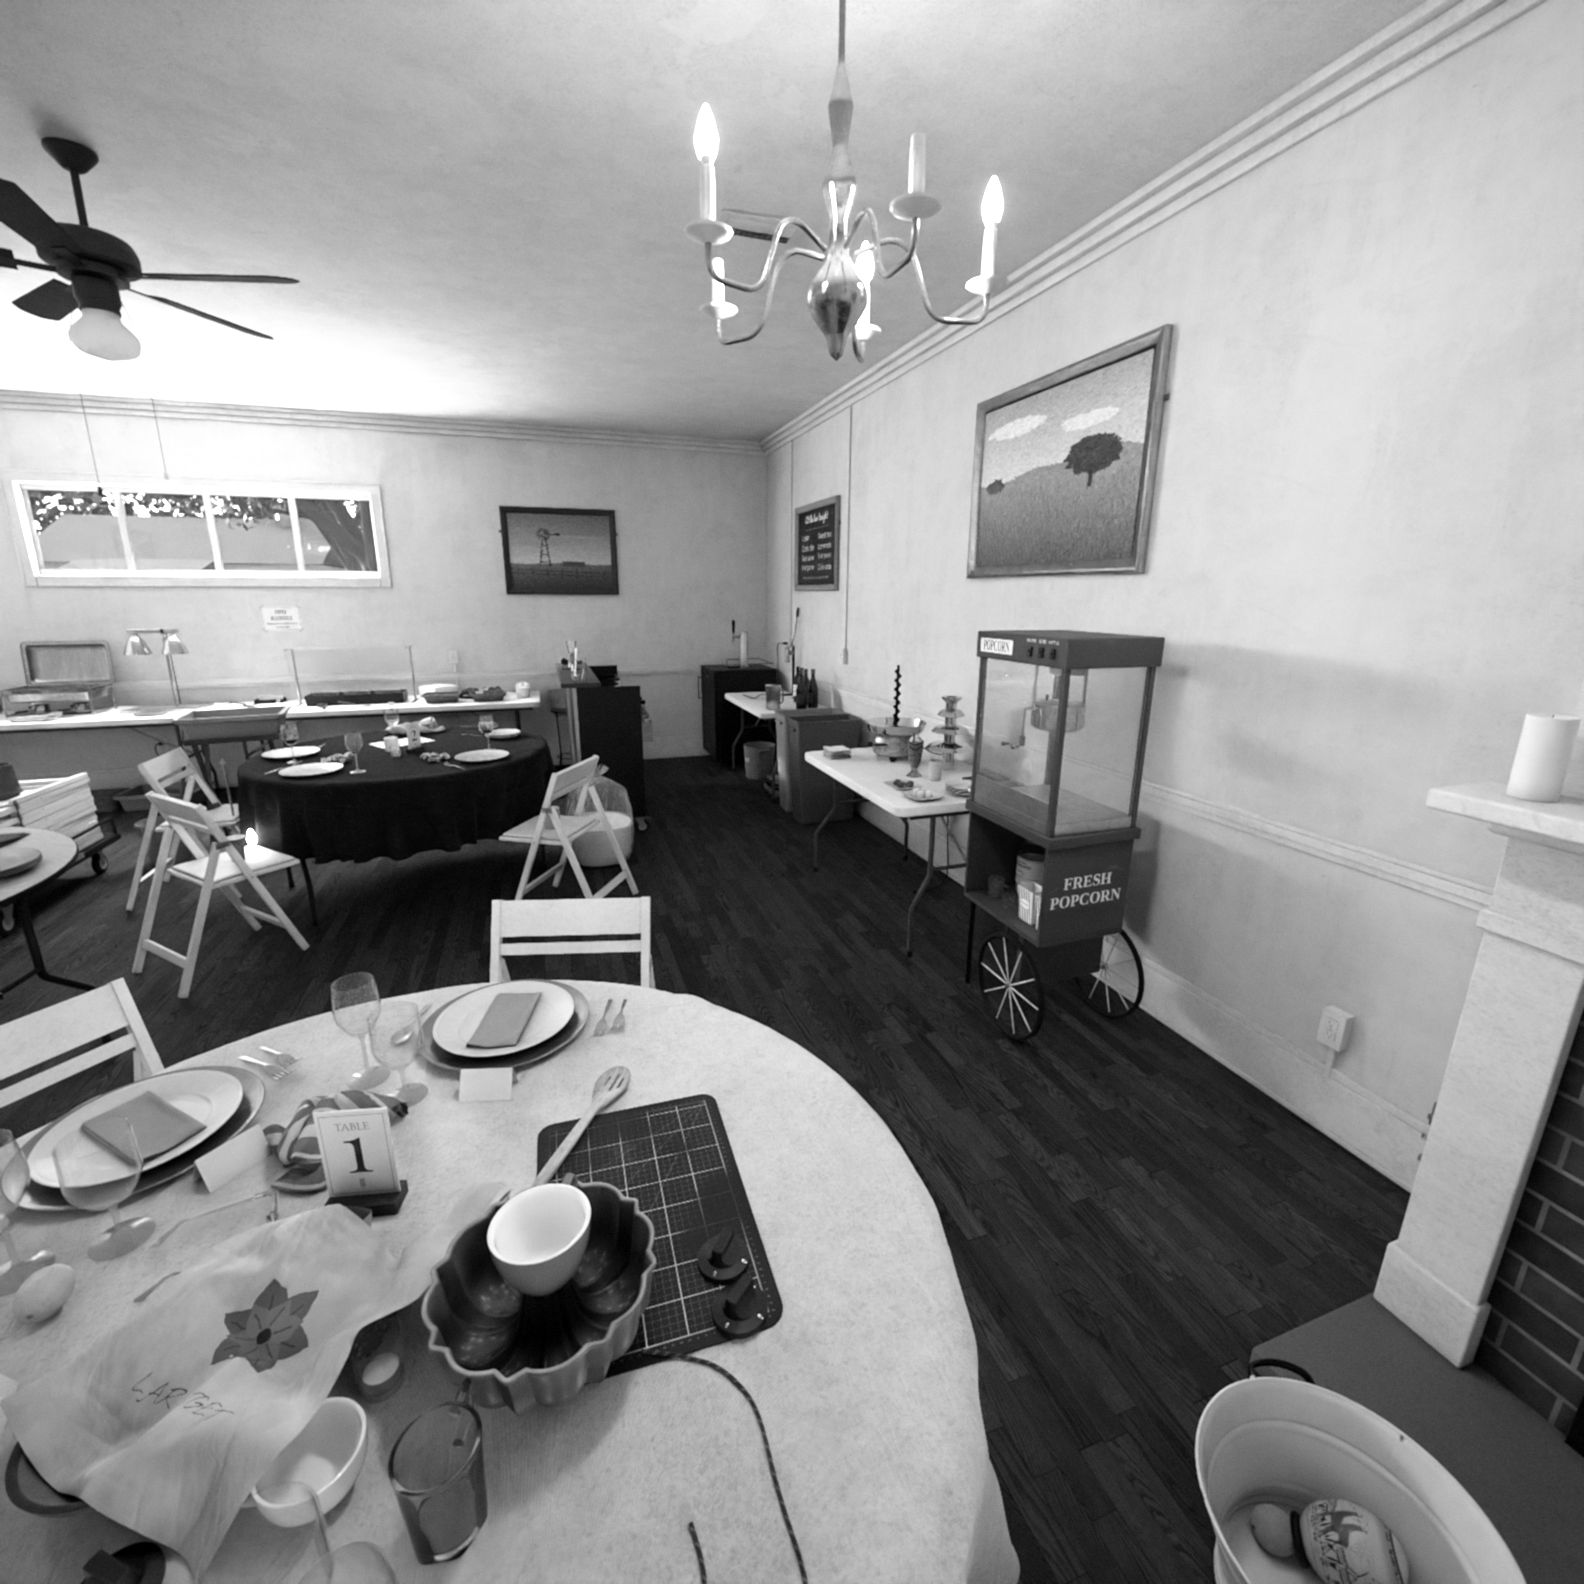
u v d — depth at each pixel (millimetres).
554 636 6777
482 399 5414
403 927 3615
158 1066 1621
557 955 3349
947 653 4175
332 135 2261
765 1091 1301
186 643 5856
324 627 6150
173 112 2139
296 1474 714
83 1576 639
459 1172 1112
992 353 3556
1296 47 1865
